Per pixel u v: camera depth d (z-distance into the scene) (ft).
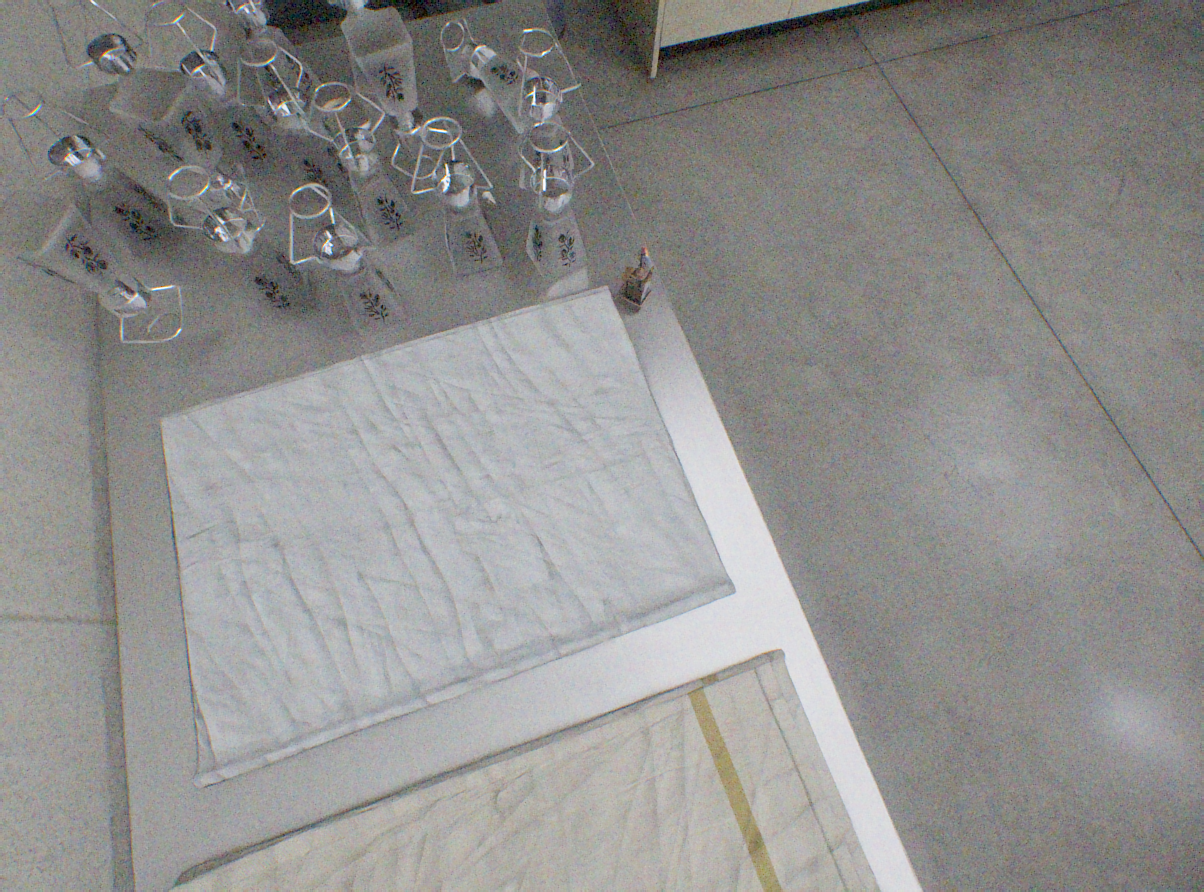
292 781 1.694
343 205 2.359
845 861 1.637
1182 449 5.094
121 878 1.670
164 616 1.836
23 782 1.479
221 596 1.847
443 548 1.907
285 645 1.800
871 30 6.709
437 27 2.694
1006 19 6.799
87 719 1.717
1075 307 5.545
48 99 2.414
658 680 1.800
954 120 6.284
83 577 1.856
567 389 2.097
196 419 2.038
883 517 4.855
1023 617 4.612
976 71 6.523
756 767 1.709
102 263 1.795
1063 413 5.187
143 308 1.979
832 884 1.619
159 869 1.620
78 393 2.077
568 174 1.946
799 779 1.700
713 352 5.326
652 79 6.407
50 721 1.601
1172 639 4.577
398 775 1.704
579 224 2.345
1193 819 4.178
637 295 2.161
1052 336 5.439
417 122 2.199
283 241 2.299
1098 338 5.440
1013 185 6.009
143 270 2.246
